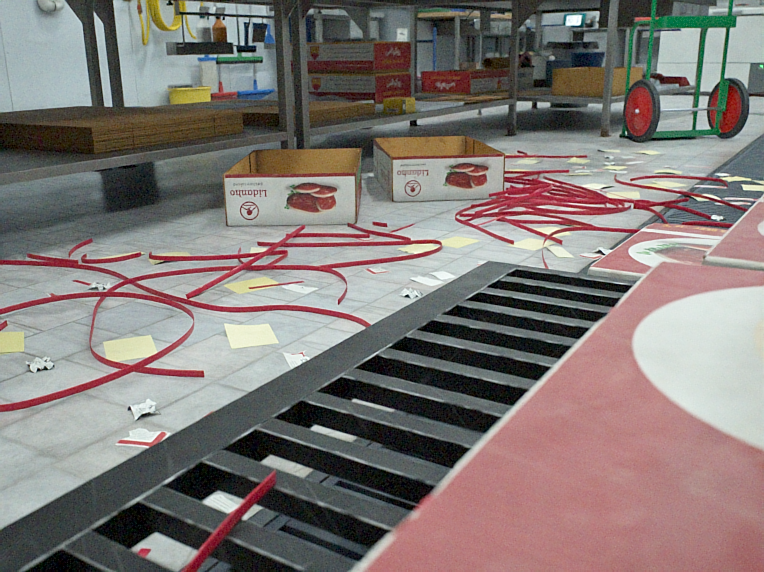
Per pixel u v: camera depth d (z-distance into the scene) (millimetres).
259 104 3529
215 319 1516
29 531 570
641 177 3056
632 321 524
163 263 1929
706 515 306
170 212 2551
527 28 10357
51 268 1898
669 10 5051
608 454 353
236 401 779
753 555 281
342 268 1861
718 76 8095
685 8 5240
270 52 6702
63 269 1887
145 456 675
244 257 1919
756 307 548
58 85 5007
